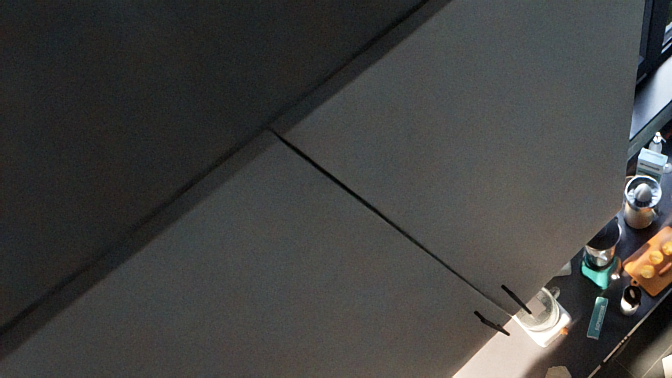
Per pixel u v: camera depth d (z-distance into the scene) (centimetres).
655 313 244.6
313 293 38.8
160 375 32.1
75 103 26.6
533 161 52.6
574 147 58.6
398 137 33.5
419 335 63.2
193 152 25.9
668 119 159.5
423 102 33.0
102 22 28.0
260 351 38.8
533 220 65.6
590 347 147.2
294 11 28.3
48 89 26.8
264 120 26.4
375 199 36.4
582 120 54.9
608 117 60.2
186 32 27.9
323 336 44.7
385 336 55.2
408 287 50.9
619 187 87.6
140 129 26.2
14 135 26.0
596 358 146.4
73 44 27.6
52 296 24.0
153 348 30.0
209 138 26.1
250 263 31.2
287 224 31.3
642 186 134.8
